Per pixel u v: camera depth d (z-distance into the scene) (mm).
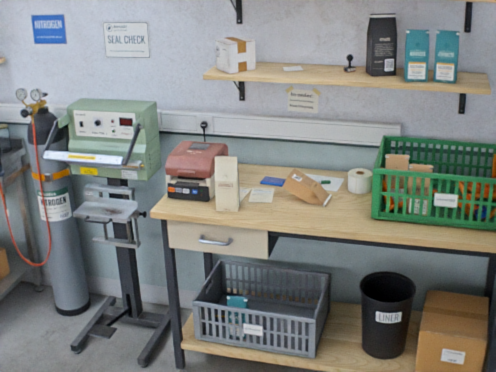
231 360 3257
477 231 2515
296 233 2677
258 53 3020
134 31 3141
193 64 3128
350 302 3386
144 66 3202
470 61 2768
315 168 3157
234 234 2730
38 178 3318
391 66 2720
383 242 2585
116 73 3259
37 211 3737
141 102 3108
